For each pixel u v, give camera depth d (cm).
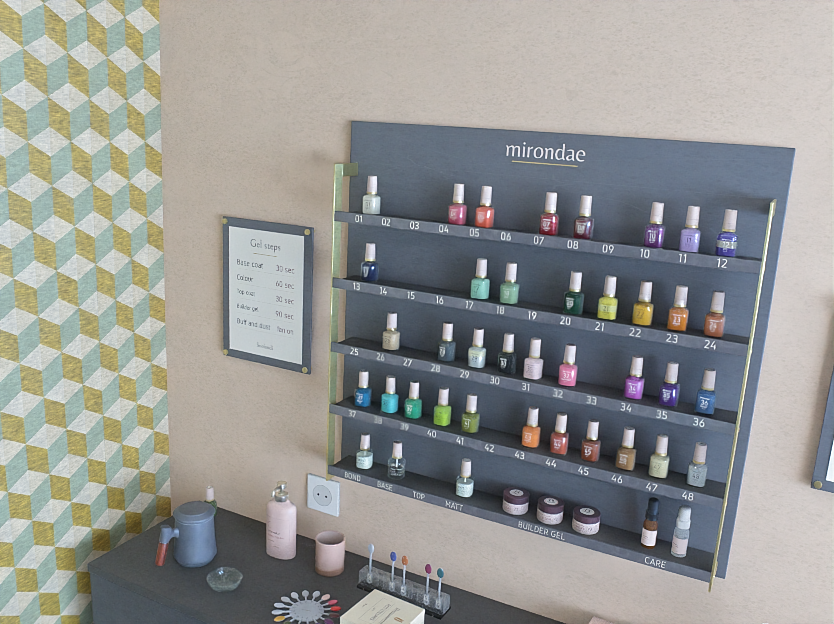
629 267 134.8
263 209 170.2
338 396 170.4
